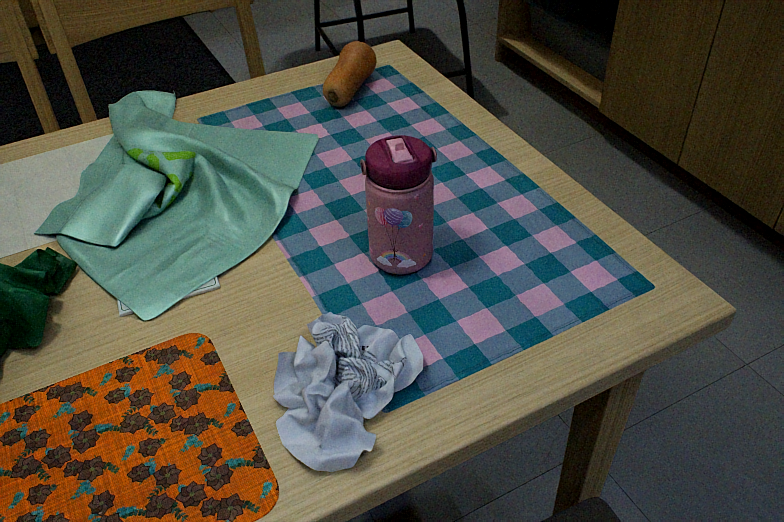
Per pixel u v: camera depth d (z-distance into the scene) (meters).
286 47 2.838
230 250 0.848
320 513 0.602
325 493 0.615
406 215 0.745
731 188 1.894
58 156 1.009
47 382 0.713
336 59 1.203
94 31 1.413
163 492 0.619
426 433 0.657
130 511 0.606
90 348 0.745
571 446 0.987
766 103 1.713
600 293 0.781
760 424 1.496
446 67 2.680
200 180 0.933
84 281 0.820
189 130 1.047
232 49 2.839
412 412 0.674
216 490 0.619
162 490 0.620
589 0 2.678
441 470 0.653
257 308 0.780
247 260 0.838
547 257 0.826
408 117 1.059
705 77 1.846
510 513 1.366
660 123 2.041
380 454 0.642
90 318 0.776
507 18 2.602
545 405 0.678
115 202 0.885
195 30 2.976
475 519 1.359
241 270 0.826
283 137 1.025
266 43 2.869
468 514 1.367
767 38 1.652
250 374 0.713
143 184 0.888
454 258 0.830
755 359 1.623
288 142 1.015
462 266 0.819
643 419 1.513
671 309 0.762
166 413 0.679
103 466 0.639
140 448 0.652
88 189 0.931
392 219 0.749
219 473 0.631
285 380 0.700
